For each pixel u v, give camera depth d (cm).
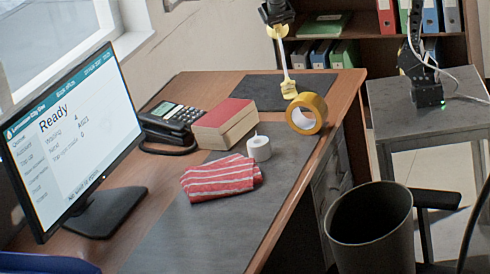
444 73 244.4
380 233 212.8
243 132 247.8
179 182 229.3
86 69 218.5
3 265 201.6
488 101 247.4
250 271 187.2
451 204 217.8
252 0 374.4
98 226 212.0
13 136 190.2
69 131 208.6
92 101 218.9
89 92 218.3
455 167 354.1
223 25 344.6
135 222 213.7
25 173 192.1
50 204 198.5
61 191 202.7
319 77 279.7
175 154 243.8
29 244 211.7
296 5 418.0
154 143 253.8
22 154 192.1
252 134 248.6
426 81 249.1
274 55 396.6
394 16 376.7
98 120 220.2
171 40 302.5
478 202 160.8
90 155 215.0
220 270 188.7
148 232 207.8
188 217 211.4
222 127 240.0
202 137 243.6
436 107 249.0
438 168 355.4
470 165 353.8
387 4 373.2
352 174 293.3
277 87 277.4
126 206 219.1
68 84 210.8
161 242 202.8
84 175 211.6
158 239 204.2
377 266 190.4
